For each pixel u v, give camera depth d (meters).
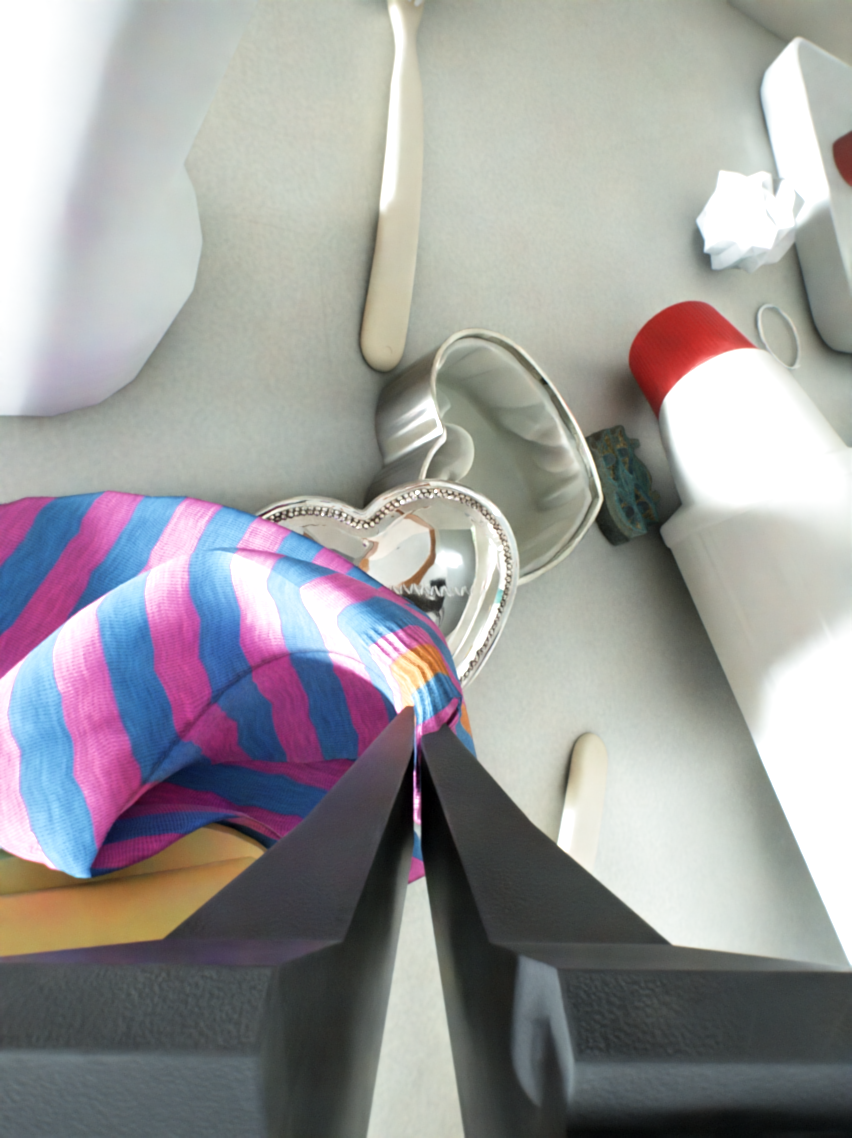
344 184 0.235
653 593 0.283
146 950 0.057
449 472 0.202
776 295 0.379
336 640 0.141
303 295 0.219
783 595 0.237
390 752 0.105
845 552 0.233
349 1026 0.073
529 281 0.276
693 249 0.343
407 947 0.200
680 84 0.364
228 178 0.212
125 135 0.103
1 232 0.119
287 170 0.224
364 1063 0.083
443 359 0.209
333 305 0.225
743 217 0.319
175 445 0.189
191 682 0.136
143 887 0.126
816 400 0.383
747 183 0.325
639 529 0.273
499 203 0.275
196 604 0.136
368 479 0.220
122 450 0.182
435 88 0.267
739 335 0.263
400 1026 0.195
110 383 0.162
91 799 0.120
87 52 0.089
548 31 0.311
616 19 0.342
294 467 0.207
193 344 0.197
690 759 0.278
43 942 0.114
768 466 0.240
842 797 0.232
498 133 0.281
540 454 0.239
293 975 0.052
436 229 0.254
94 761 0.124
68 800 0.119
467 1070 0.083
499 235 0.271
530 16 0.306
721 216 0.326
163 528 0.175
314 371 0.217
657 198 0.334
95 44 0.088
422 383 0.204
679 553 0.268
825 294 0.384
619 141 0.325
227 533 0.176
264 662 0.146
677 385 0.259
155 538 0.174
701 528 0.252
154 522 0.175
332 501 0.186
